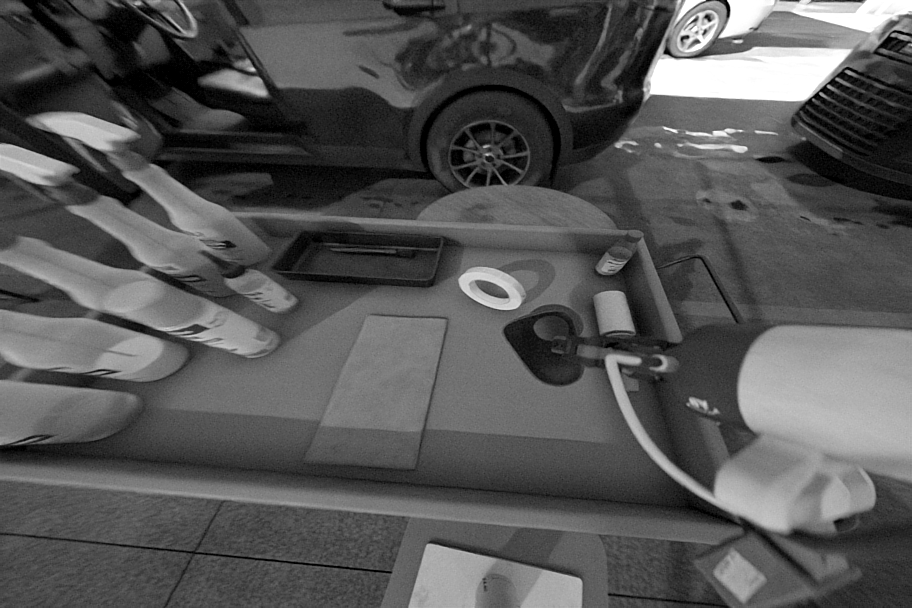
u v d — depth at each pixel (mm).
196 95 1976
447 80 1234
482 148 1569
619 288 547
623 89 1299
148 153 1348
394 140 1539
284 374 435
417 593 570
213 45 1982
